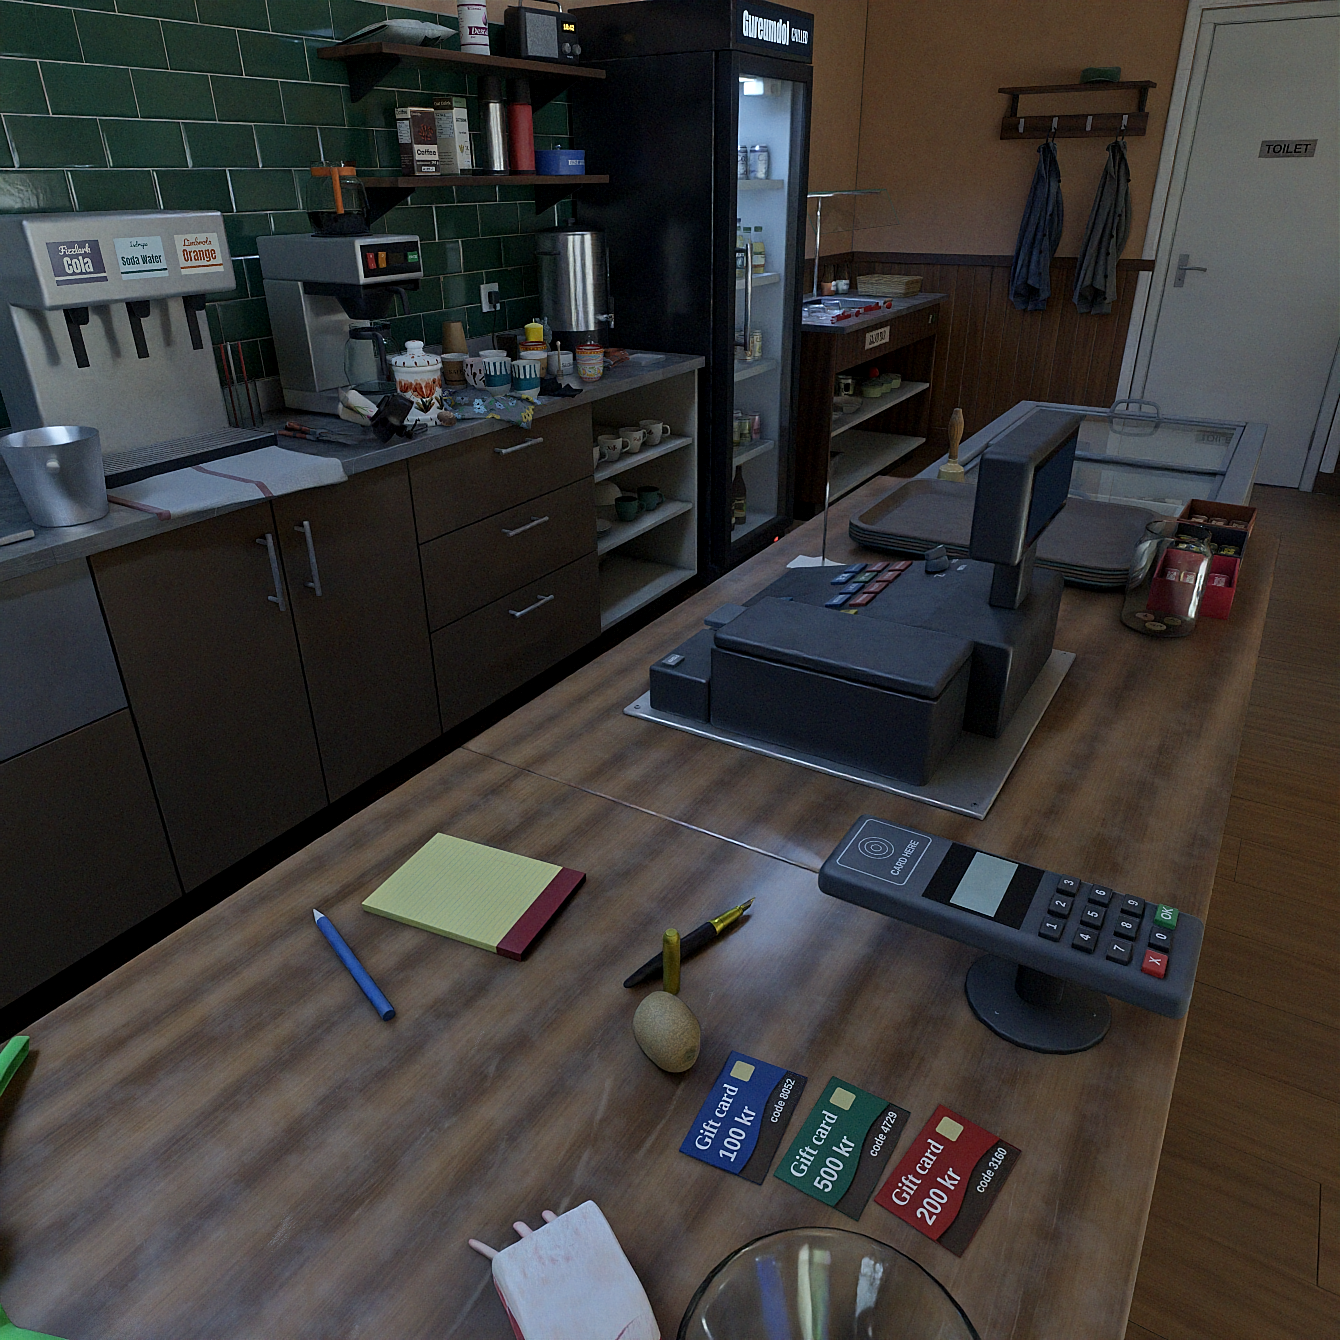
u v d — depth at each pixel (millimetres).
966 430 5748
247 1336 513
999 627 1021
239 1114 635
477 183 2815
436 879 833
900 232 5526
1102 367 5248
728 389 3487
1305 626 3512
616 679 1178
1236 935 2100
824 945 768
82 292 1897
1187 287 4924
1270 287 4747
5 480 2069
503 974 744
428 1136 619
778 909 806
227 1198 583
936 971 742
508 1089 650
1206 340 4967
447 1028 697
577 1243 513
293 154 2572
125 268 1955
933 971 742
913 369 5454
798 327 3851
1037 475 939
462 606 2641
